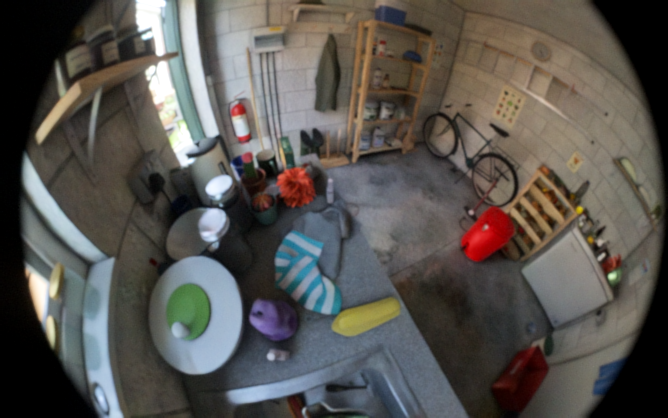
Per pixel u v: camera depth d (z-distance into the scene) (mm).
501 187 1919
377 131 2217
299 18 1057
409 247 1565
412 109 2338
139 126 305
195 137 1177
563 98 767
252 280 427
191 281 288
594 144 585
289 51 1273
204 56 856
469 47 1535
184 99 921
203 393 203
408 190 2063
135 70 148
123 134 237
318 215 529
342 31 1264
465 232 1710
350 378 401
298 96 1654
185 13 477
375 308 336
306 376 288
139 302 214
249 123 1634
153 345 191
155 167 358
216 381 238
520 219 1433
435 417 210
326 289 408
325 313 387
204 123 1175
